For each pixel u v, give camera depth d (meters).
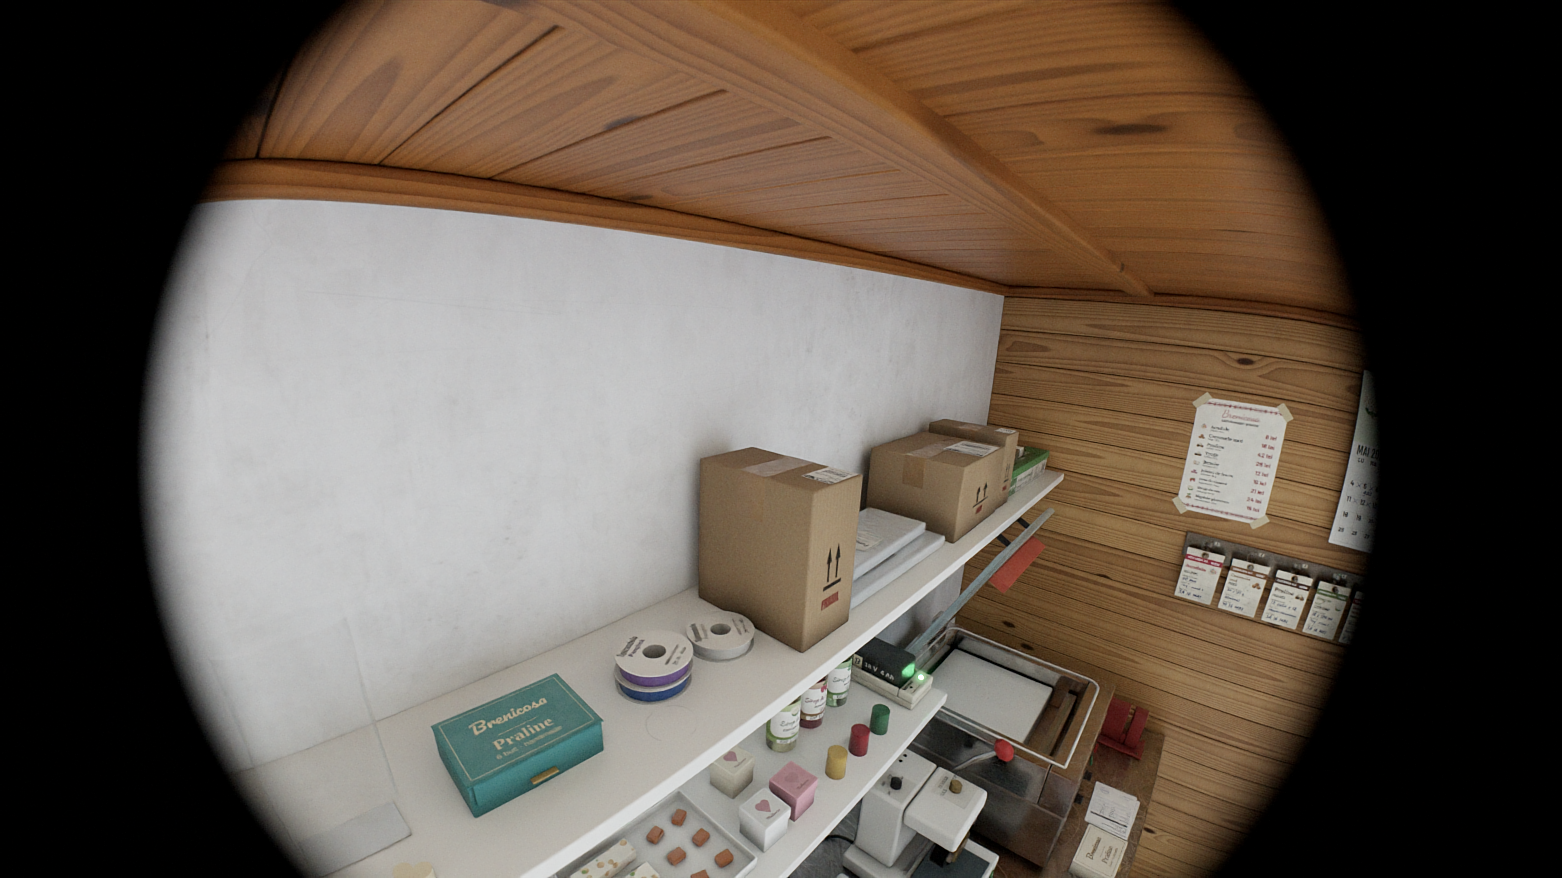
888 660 1.052
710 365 0.735
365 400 0.439
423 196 0.424
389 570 0.481
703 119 0.315
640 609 0.732
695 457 0.750
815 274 0.864
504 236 0.498
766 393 0.835
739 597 0.707
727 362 0.758
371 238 0.414
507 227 0.498
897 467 1.036
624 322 0.620
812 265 0.854
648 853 0.702
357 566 0.458
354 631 0.464
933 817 0.933
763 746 0.919
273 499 0.398
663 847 0.713
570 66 0.239
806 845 0.731
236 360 0.359
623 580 0.699
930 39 0.202
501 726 0.459
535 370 0.552
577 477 0.616
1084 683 1.246
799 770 0.805
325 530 0.433
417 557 0.499
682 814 0.758
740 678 0.601
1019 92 0.243
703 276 0.693
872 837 1.016
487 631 0.569
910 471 1.019
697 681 0.593
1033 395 1.535
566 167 0.432
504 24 0.195
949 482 0.972
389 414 0.456
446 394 0.491
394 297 0.439
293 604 0.421
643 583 0.726
